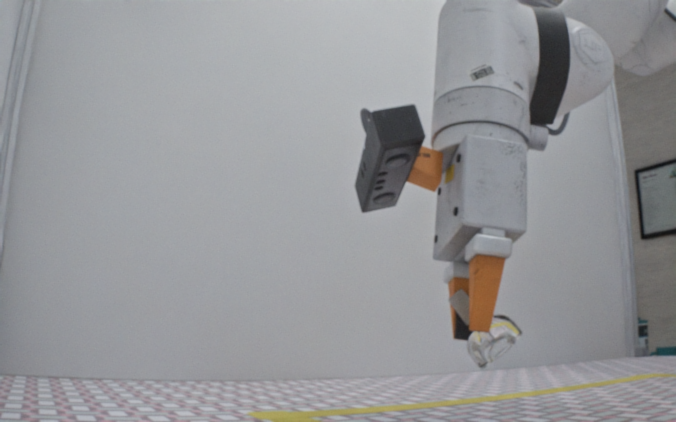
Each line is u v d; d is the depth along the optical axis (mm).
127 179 694
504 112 410
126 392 516
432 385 660
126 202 689
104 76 702
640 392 474
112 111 700
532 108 484
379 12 933
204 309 710
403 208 881
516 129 412
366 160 420
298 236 790
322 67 859
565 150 1091
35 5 653
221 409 434
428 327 863
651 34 698
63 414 354
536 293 983
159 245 699
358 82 885
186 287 705
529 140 425
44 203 641
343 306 802
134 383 611
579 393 506
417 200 896
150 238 695
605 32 564
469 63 428
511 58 430
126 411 393
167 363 676
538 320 974
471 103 414
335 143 845
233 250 743
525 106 426
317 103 843
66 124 669
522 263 979
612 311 1078
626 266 1110
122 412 387
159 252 697
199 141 748
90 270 653
